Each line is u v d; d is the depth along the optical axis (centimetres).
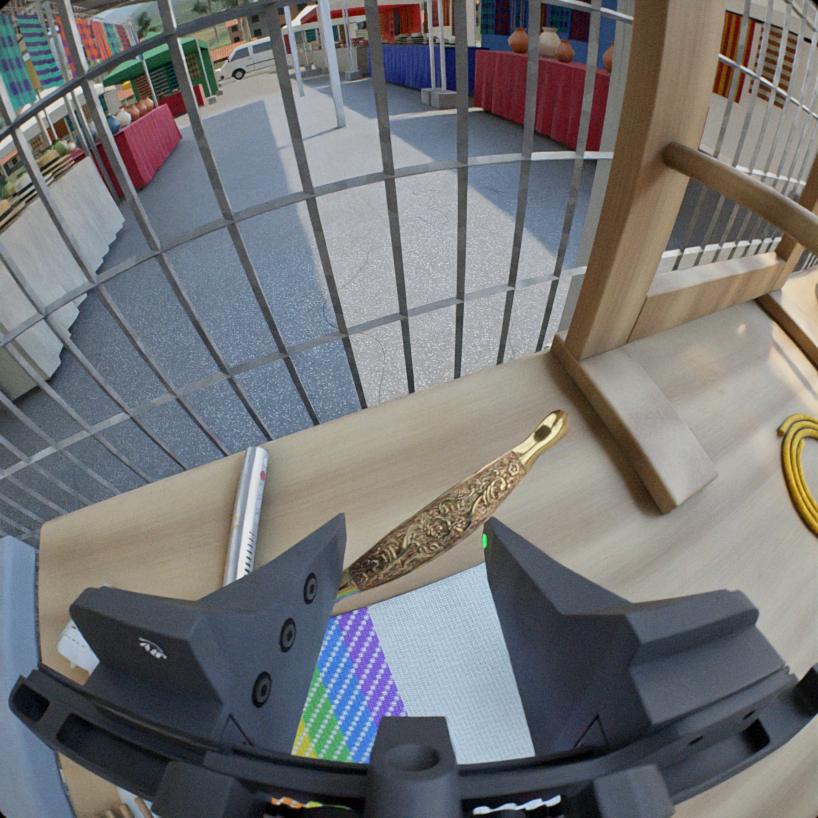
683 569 16.9
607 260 17.3
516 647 8.5
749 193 9.1
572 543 18.7
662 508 18.7
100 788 9.7
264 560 19.2
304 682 8.0
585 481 20.7
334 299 27.0
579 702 5.3
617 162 13.5
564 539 18.9
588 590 7.1
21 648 15.5
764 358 25.1
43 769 9.9
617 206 14.9
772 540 16.6
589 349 22.7
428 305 31.0
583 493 20.3
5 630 14.9
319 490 21.5
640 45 8.5
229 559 17.8
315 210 20.9
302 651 8.0
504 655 15.6
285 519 20.6
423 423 23.7
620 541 18.4
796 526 16.7
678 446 19.4
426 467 22.0
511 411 23.8
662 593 16.4
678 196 14.4
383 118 17.6
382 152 19.5
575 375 24.1
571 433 22.5
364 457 22.6
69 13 5.5
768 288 26.7
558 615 6.5
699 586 16.2
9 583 17.5
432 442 22.9
